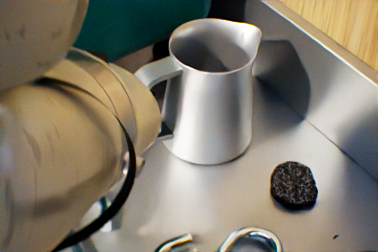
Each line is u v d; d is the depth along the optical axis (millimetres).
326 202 567
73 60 309
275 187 567
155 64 537
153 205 559
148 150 602
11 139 236
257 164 595
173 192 569
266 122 632
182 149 585
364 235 543
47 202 246
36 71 208
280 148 609
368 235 543
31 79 212
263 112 641
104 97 301
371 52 549
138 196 565
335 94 585
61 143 250
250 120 590
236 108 559
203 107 551
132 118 322
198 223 548
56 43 205
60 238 269
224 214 555
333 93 587
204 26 578
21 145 237
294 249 532
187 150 583
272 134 621
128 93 326
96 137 279
